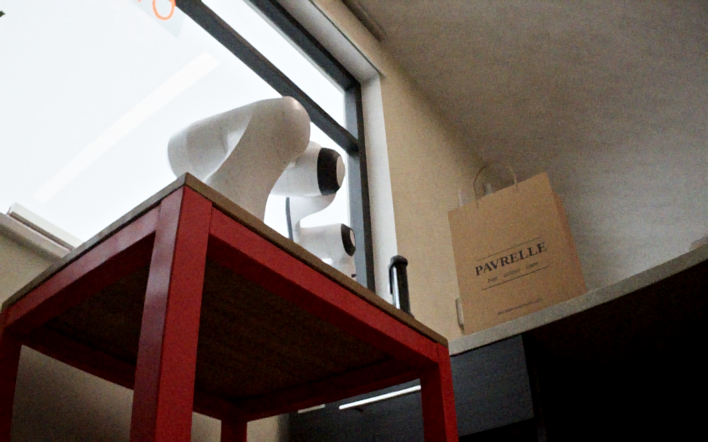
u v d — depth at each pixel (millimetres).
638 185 3675
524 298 998
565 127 3219
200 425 1019
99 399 862
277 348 788
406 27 2658
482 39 2714
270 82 1994
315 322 723
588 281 4759
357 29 2452
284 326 731
